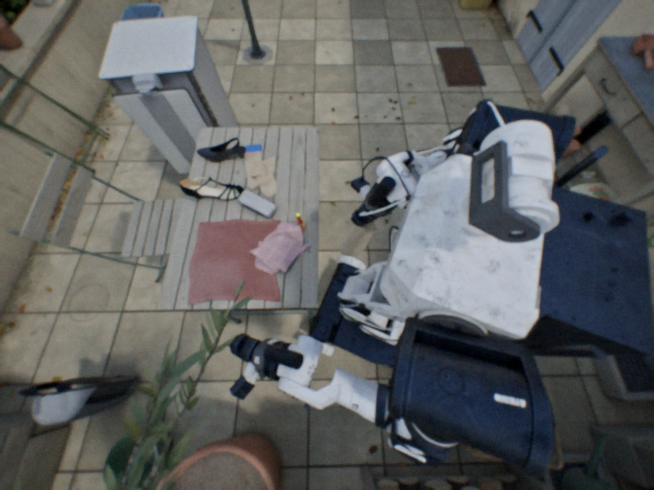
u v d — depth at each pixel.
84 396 1.125
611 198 1.576
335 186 1.980
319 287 1.672
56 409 1.072
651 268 1.584
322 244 1.790
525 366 0.268
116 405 1.330
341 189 1.969
